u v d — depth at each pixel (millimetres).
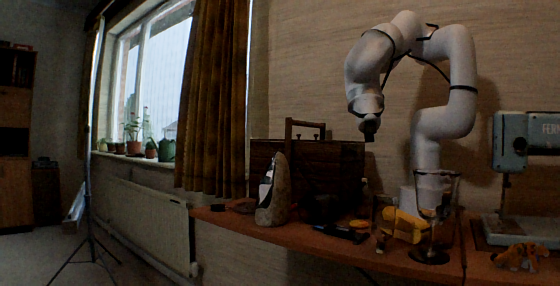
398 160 801
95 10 2090
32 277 1222
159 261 1651
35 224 2092
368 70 490
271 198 555
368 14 854
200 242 1376
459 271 323
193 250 1416
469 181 673
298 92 1022
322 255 439
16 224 1754
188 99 1185
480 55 650
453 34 503
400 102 798
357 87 520
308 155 716
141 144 1864
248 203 707
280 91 1072
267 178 565
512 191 598
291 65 1042
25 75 2089
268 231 526
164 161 1517
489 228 423
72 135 2583
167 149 1523
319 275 954
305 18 1005
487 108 644
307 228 551
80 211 1061
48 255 1557
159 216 1521
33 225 1887
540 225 397
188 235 1347
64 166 2509
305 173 720
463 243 413
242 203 709
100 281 1388
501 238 383
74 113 2592
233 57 966
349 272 884
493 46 626
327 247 445
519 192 586
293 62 1037
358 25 877
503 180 456
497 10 609
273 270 1083
